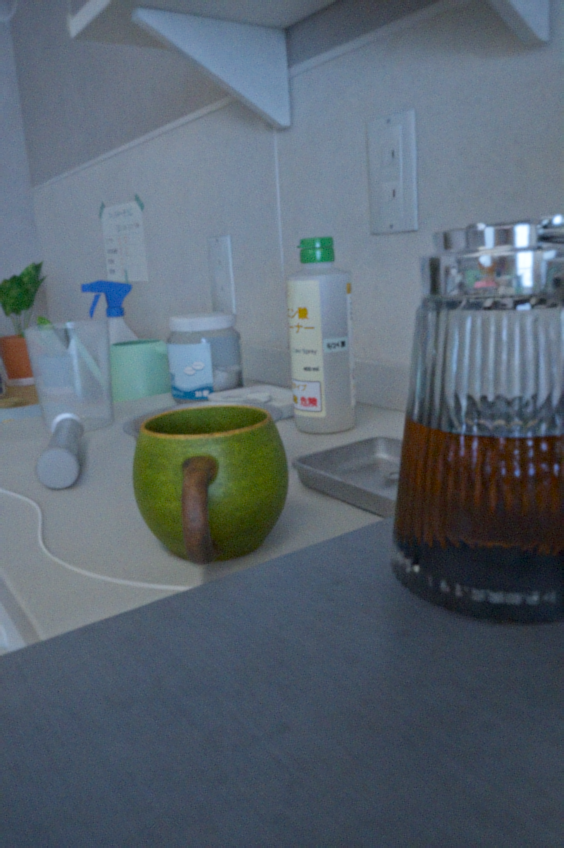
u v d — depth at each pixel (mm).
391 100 684
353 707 183
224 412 439
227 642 219
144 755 170
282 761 165
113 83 1231
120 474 571
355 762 163
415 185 674
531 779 154
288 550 402
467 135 616
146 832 146
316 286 619
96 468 592
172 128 1071
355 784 156
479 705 180
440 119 637
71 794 158
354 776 159
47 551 416
